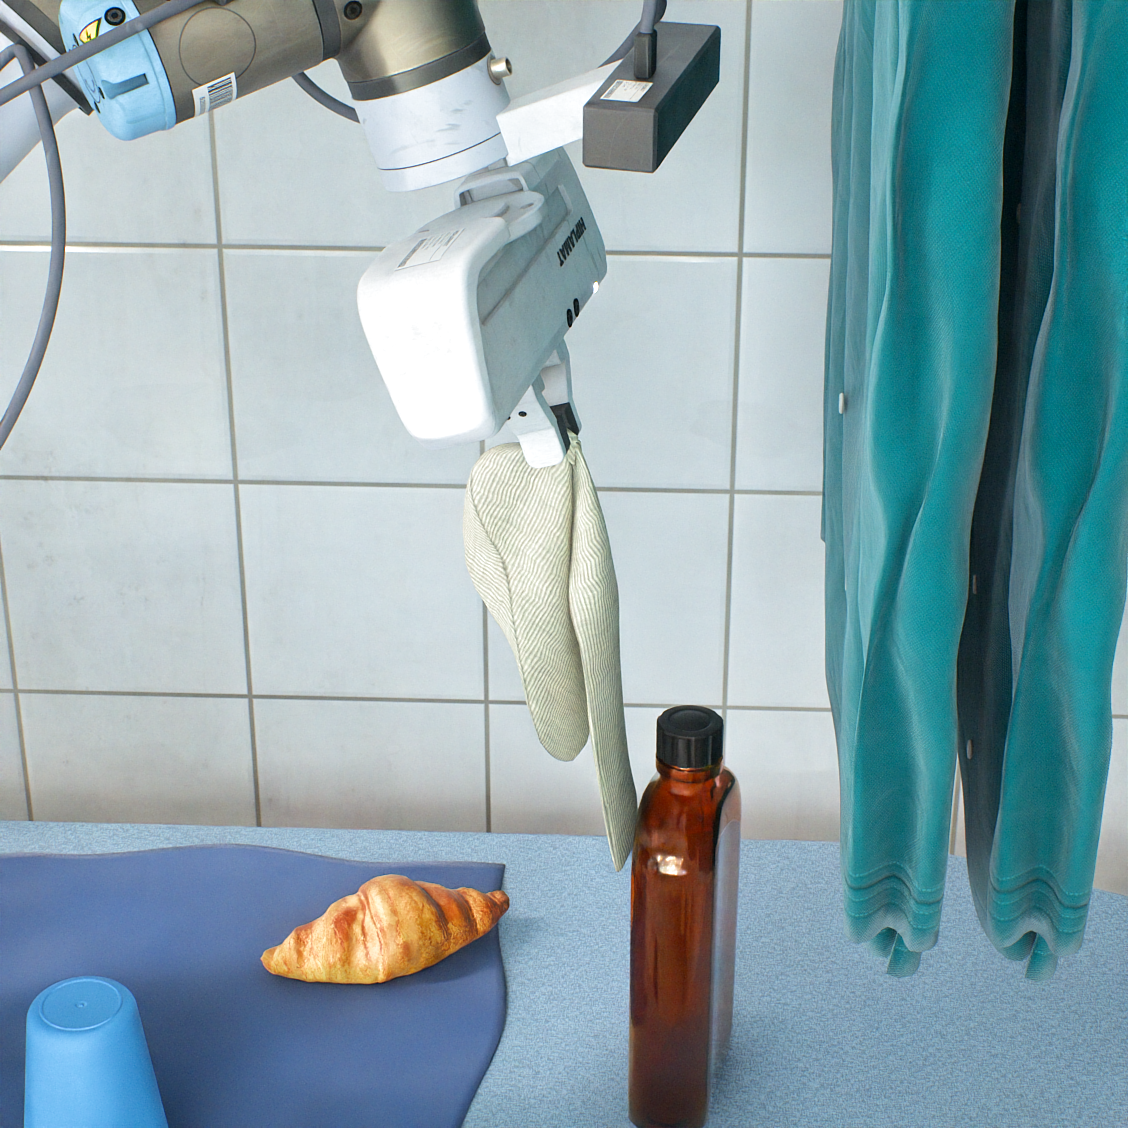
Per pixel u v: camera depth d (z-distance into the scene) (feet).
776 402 4.684
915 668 3.026
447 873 4.568
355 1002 4.223
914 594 2.972
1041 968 3.435
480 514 3.562
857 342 3.658
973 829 3.644
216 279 4.618
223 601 4.935
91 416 4.760
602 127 3.094
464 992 4.241
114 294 4.641
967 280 2.772
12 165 3.467
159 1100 3.785
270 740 5.082
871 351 3.068
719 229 4.530
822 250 4.540
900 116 2.715
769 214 4.512
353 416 4.736
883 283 3.005
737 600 4.884
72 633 4.985
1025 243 3.181
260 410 4.739
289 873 4.573
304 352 4.679
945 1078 4.045
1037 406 2.905
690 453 4.741
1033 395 2.913
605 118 3.088
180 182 4.534
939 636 2.989
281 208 4.548
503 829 5.157
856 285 3.671
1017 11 3.565
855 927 3.271
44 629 4.983
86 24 3.079
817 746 5.031
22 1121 3.940
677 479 4.767
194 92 3.141
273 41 3.154
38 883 4.540
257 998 4.233
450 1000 4.222
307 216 4.553
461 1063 4.073
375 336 3.193
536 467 3.521
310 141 4.487
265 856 4.624
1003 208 3.633
